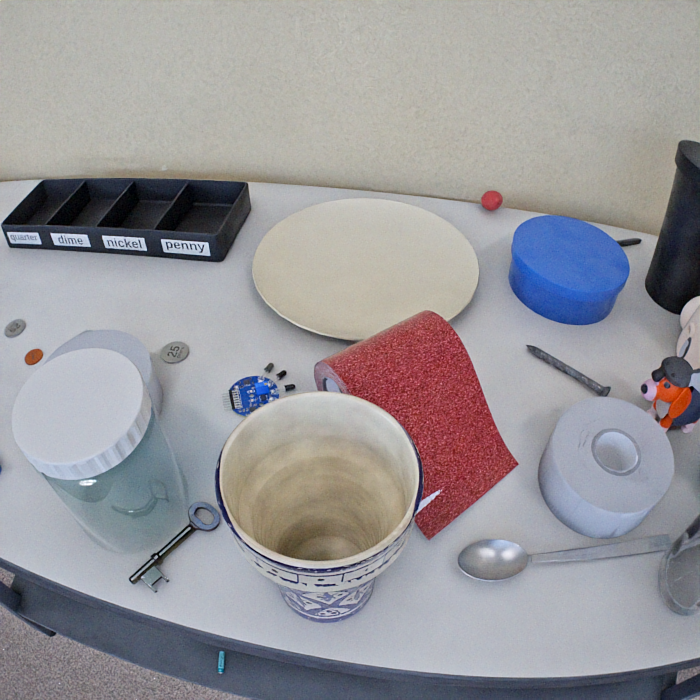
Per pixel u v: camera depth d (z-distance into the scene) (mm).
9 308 522
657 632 291
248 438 264
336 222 583
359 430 278
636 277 534
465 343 475
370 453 285
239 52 560
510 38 490
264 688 881
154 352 475
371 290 514
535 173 599
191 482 390
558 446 358
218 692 1039
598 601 316
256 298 518
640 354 462
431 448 380
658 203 579
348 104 588
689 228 430
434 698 858
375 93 572
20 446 275
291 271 534
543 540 351
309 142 632
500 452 397
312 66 561
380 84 563
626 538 345
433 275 527
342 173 655
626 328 484
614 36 448
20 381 455
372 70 552
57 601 977
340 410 274
